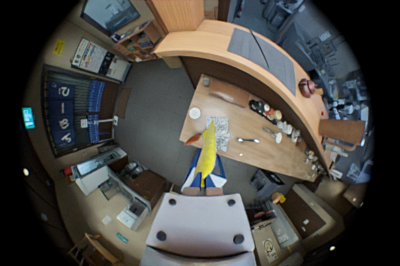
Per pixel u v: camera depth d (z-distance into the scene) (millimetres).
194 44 140
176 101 1375
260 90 355
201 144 582
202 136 569
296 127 369
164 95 1376
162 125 1502
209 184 77
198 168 143
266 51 97
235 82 431
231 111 508
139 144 1684
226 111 513
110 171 1011
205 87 496
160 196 1585
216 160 1268
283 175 1333
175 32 124
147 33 359
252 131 511
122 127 1691
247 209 1624
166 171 1715
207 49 141
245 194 1603
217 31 109
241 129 522
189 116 553
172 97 1368
